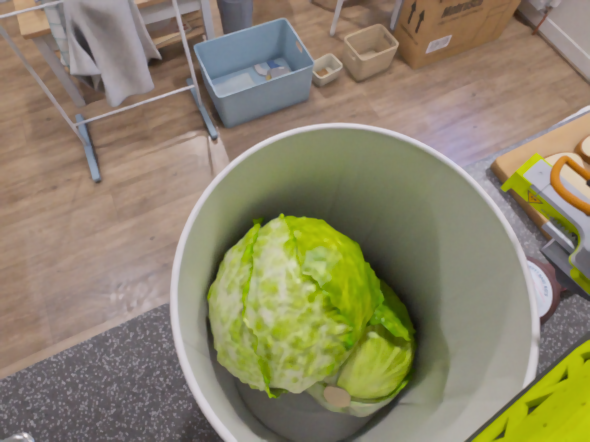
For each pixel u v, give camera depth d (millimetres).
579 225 250
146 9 1595
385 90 1953
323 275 266
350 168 334
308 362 265
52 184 1642
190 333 265
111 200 1621
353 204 389
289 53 1930
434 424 294
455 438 246
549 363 523
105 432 466
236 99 1657
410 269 411
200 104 1803
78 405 478
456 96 1955
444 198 302
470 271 307
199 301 307
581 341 102
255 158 284
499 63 2071
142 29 1202
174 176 1684
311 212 412
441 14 1753
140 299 1448
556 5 2000
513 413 90
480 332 292
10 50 1966
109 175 1673
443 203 306
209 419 195
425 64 2035
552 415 77
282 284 261
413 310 437
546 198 261
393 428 371
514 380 229
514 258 253
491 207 257
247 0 1818
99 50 1161
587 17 1944
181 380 495
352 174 342
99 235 1551
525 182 266
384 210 374
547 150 651
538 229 610
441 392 325
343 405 385
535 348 217
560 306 558
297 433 463
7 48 1971
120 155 1719
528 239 602
